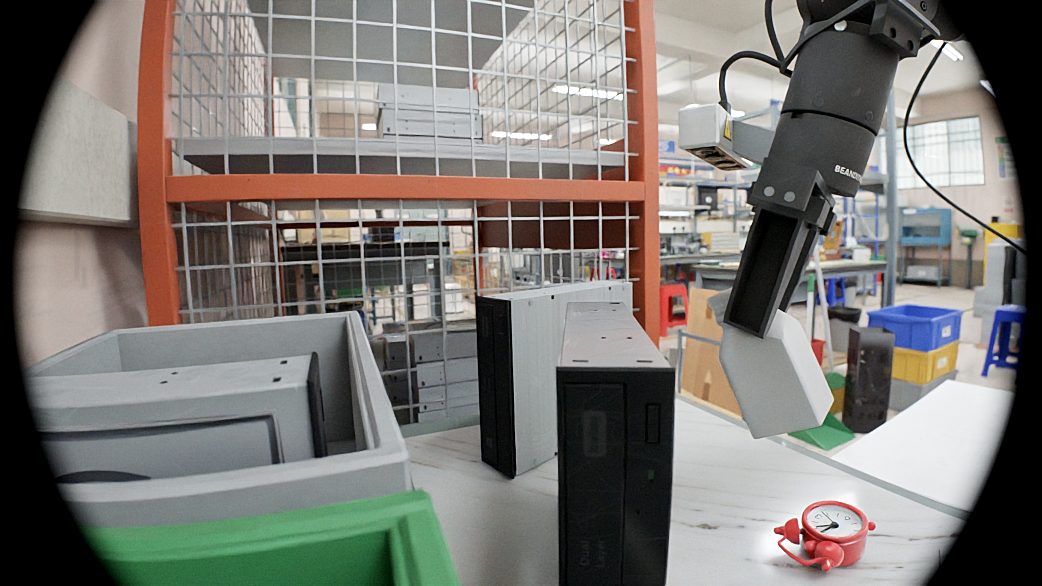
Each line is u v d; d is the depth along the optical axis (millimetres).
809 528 236
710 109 253
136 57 531
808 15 251
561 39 5287
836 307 2802
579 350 183
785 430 255
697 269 2610
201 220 713
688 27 4750
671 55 4980
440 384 737
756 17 4604
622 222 794
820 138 229
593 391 155
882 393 1850
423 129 724
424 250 1614
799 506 288
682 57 4935
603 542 160
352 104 7504
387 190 542
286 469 122
